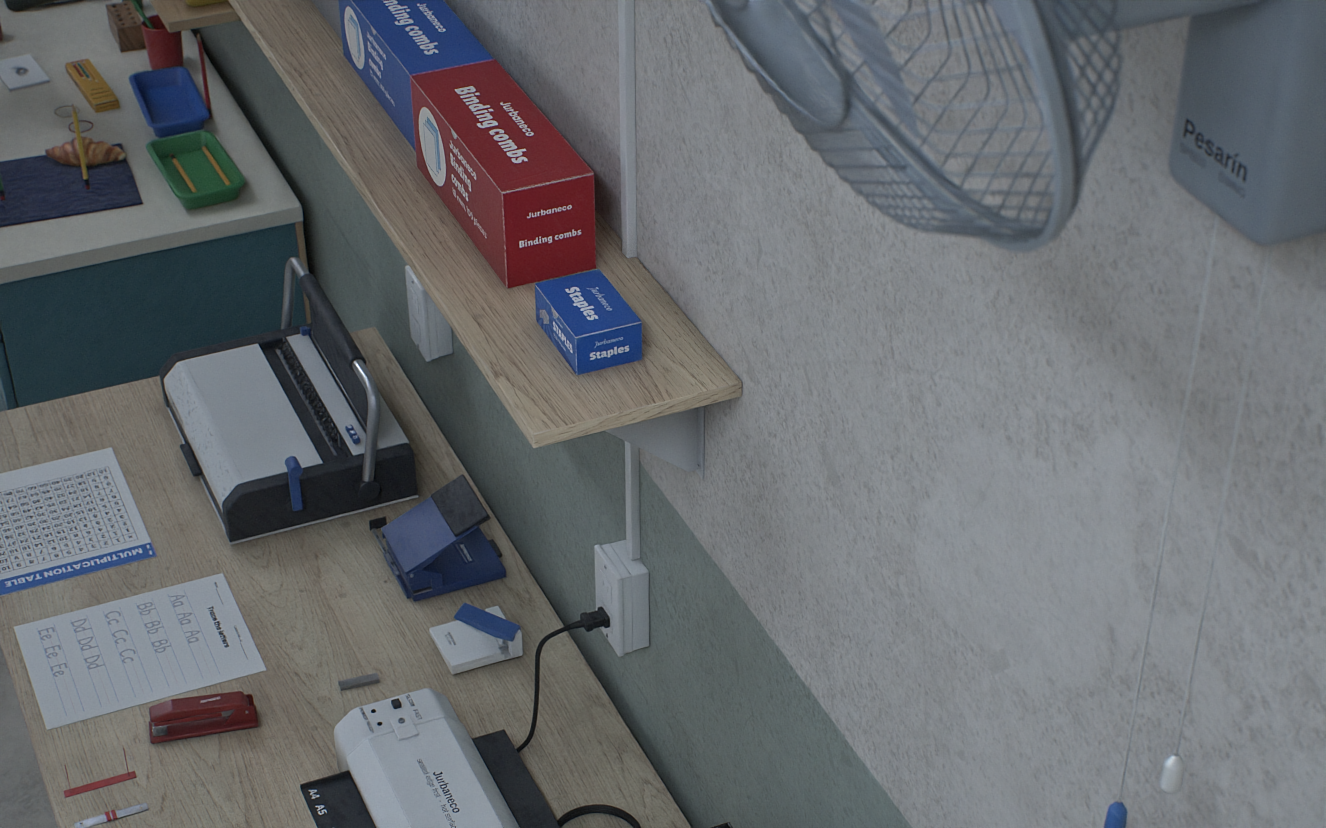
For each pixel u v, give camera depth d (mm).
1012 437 1700
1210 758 1550
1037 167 1567
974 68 1614
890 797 2100
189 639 2904
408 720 2640
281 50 2774
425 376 3374
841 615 2100
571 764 2715
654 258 2327
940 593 1887
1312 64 1172
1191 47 1244
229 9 3554
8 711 3907
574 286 2238
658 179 2259
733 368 2198
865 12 1110
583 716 2784
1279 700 1453
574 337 2166
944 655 1911
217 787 2687
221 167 3887
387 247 3393
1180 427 1405
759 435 2178
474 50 2549
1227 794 1541
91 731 2767
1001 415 1708
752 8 1026
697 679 2539
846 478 2010
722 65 2037
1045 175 950
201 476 3172
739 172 2062
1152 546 1551
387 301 3481
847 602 2079
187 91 4119
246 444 3108
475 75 2462
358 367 3042
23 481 3183
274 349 3325
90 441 3263
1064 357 1598
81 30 4352
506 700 2808
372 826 2565
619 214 2393
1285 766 1465
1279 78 1181
